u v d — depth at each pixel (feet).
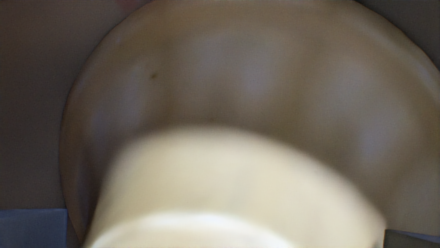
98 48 0.496
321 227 0.365
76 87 0.504
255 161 0.380
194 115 0.414
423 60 0.460
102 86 0.482
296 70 0.432
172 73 0.445
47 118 0.537
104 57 0.485
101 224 0.374
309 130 0.409
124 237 0.349
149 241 0.344
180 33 0.459
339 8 0.452
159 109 0.432
